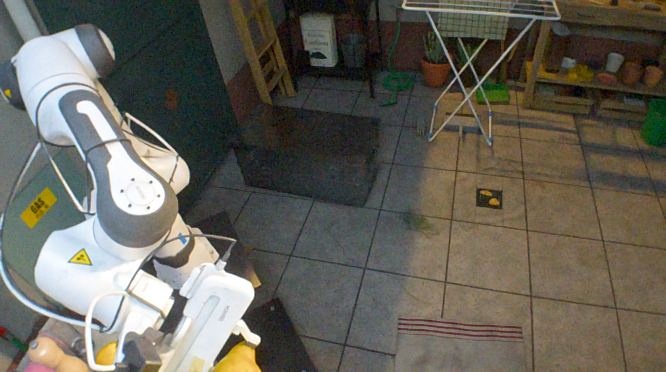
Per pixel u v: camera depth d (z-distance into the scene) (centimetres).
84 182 153.5
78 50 64.9
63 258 46.1
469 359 162.6
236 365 49.4
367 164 217.8
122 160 49.1
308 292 189.6
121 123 81.0
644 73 266.9
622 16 222.0
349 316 179.8
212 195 239.8
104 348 79.4
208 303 53.7
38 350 67.3
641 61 263.5
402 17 299.5
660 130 238.6
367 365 163.9
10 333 121.2
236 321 54.9
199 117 228.8
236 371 48.7
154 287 51.4
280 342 171.5
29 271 132.1
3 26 109.7
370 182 233.4
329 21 282.9
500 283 187.0
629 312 171.2
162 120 198.1
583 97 288.3
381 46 316.1
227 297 54.0
